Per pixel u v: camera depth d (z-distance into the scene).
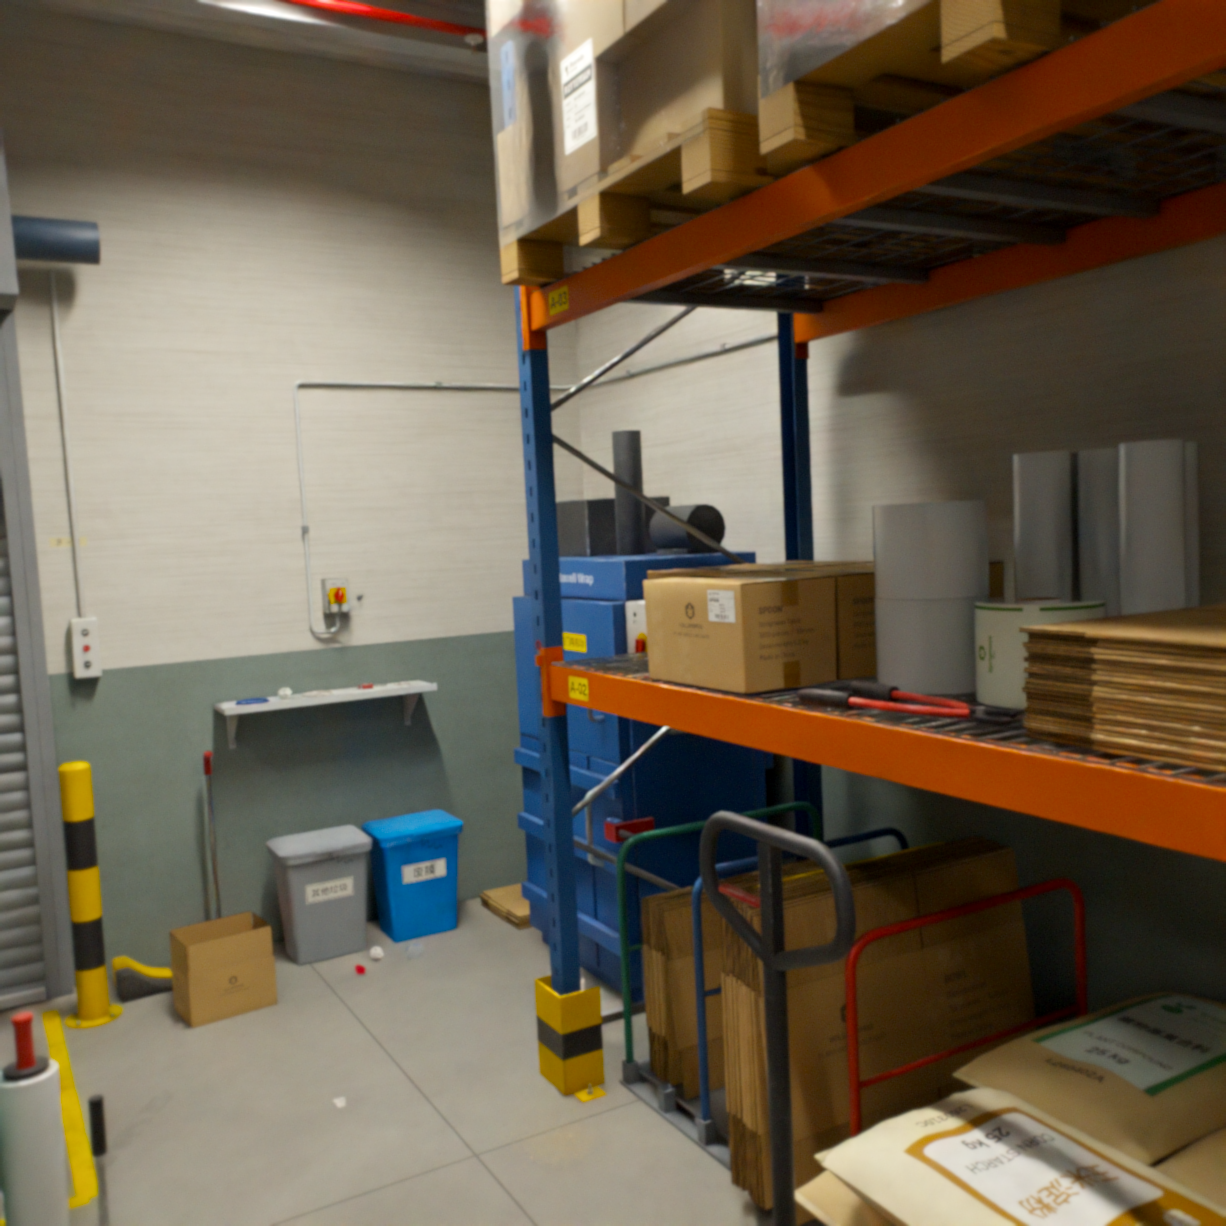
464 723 5.179
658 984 3.317
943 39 1.746
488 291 5.143
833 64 1.992
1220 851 1.579
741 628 2.533
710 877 1.806
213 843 4.546
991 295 3.251
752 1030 2.683
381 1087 3.504
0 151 3.884
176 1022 4.061
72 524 4.344
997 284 3.002
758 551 4.282
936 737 2.020
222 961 4.049
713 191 2.358
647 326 4.824
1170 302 2.790
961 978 2.943
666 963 3.284
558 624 3.349
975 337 3.312
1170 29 1.551
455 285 5.066
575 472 5.399
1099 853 3.089
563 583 4.233
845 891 1.527
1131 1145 2.177
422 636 5.063
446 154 5.020
